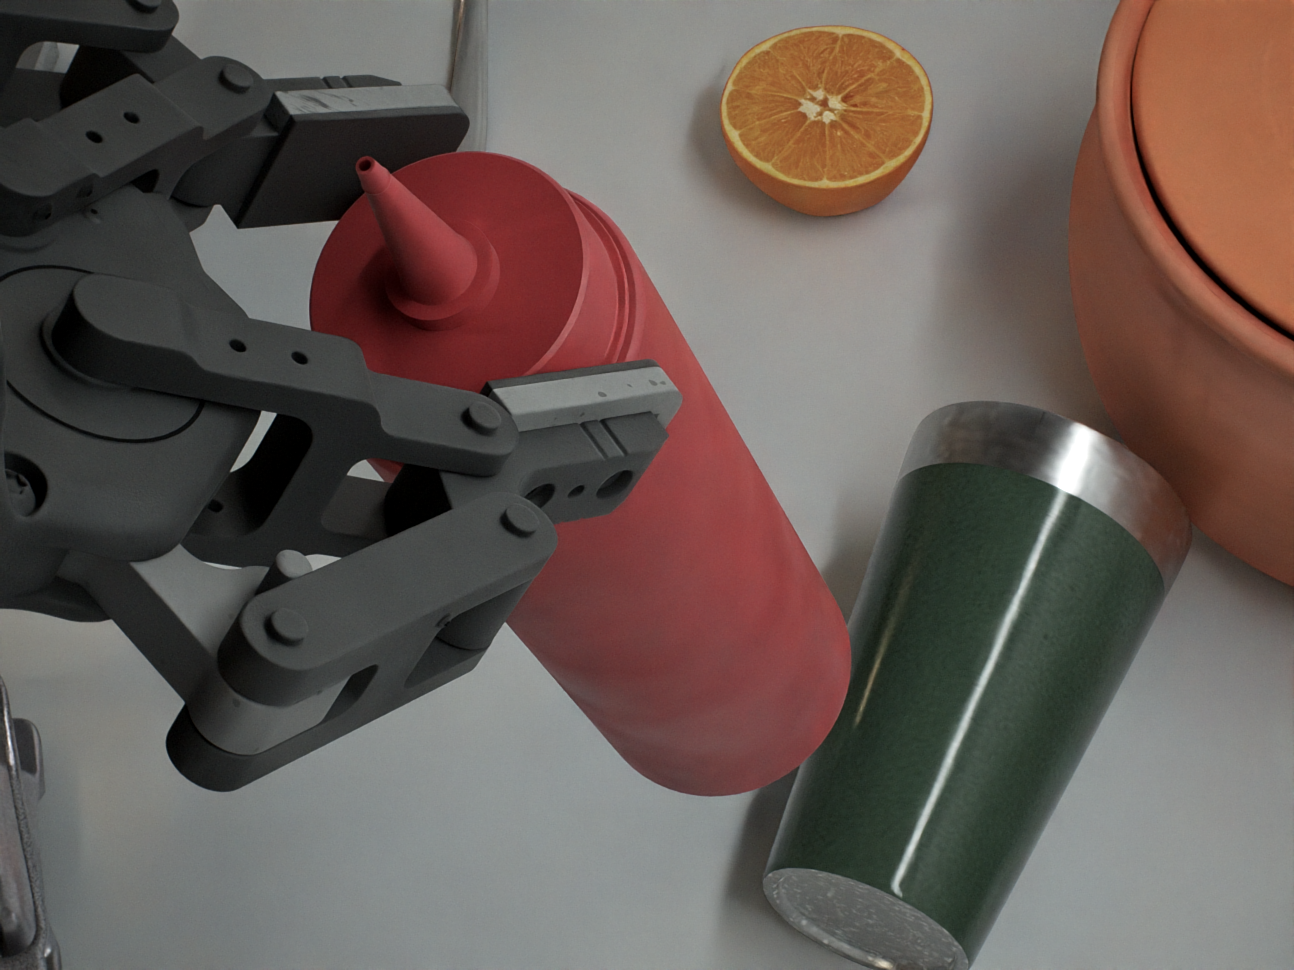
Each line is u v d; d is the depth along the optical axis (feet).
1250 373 2.852
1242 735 3.055
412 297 1.510
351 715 1.320
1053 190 3.451
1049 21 3.595
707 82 3.552
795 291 3.379
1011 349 3.328
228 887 2.985
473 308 1.505
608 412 1.478
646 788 3.037
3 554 1.231
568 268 1.508
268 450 1.394
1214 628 3.126
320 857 3.001
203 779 1.268
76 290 1.286
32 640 3.147
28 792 3.010
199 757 1.262
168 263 1.376
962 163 3.476
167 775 3.056
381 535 1.415
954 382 3.305
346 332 1.528
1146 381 2.966
